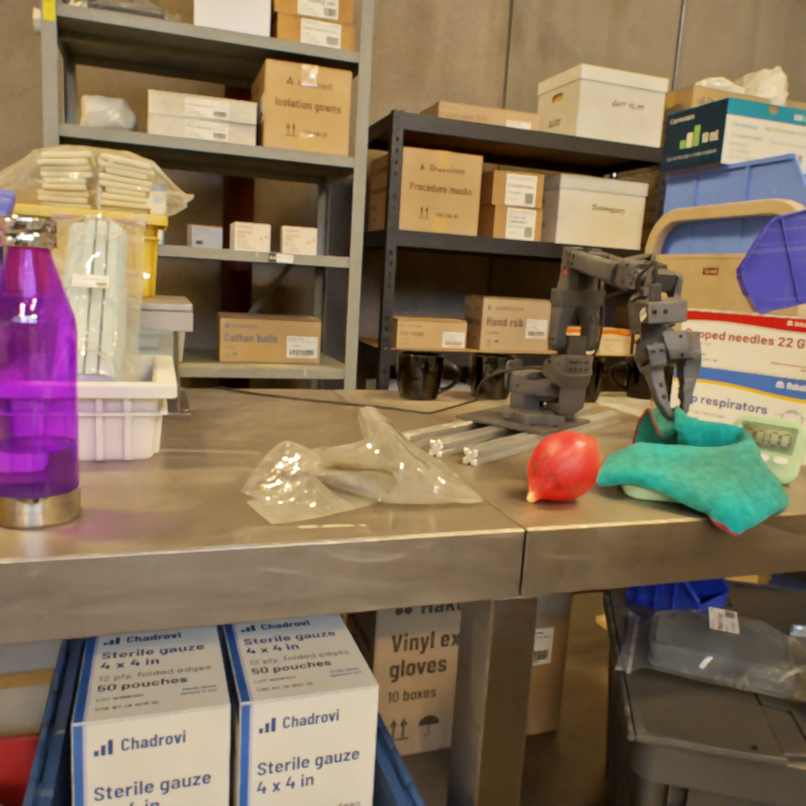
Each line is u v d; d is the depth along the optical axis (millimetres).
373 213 2854
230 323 2365
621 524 706
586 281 1005
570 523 697
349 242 3137
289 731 727
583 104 2727
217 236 2587
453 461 909
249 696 717
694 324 1110
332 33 2193
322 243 2800
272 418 1105
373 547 627
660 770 869
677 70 3465
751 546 764
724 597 1194
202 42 2207
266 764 725
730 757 842
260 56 2315
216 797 715
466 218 2632
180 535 605
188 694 714
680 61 3484
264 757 723
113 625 568
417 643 1337
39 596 547
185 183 2889
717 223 2073
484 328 2798
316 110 2213
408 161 2529
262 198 2991
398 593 642
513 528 673
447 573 654
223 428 1016
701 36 3496
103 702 693
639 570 723
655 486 767
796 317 1000
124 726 673
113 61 2456
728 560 758
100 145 2251
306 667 776
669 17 3424
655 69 3450
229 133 2150
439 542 646
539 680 1439
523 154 3062
